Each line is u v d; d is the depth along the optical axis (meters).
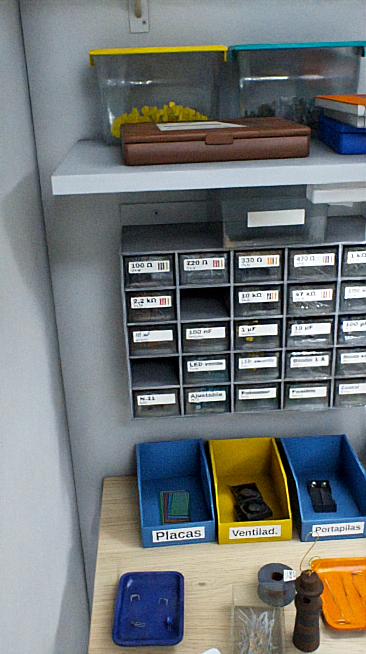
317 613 0.739
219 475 1.075
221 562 0.900
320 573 0.872
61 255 0.944
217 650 0.752
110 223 0.931
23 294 0.751
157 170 0.619
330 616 0.804
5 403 0.636
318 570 0.874
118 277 0.963
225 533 0.924
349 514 0.979
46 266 0.924
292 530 0.956
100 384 1.028
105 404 1.042
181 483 1.062
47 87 0.857
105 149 0.775
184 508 0.994
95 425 1.056
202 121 0.747
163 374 0.905
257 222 0.788
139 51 0.742
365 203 0.945
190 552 0.920
